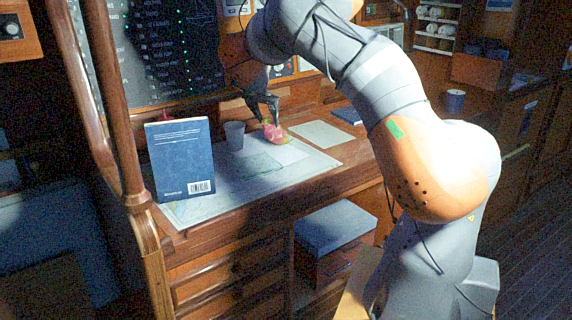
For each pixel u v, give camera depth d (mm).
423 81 1975
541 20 2036
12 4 808
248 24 973
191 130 1066
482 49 1653
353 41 719
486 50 1636
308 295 1896
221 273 1127
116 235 1099
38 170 1326
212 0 1318
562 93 2126
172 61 1294
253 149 1445
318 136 1550
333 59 738
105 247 1294
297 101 1909
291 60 1574
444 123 677
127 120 696
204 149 1103
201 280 1090
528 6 1505
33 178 1325
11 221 1106
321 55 745
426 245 765
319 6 724
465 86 1804
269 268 1237
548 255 2181
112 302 1358
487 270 792
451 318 806
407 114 672
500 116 1726
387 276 829
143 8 1199
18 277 1100
